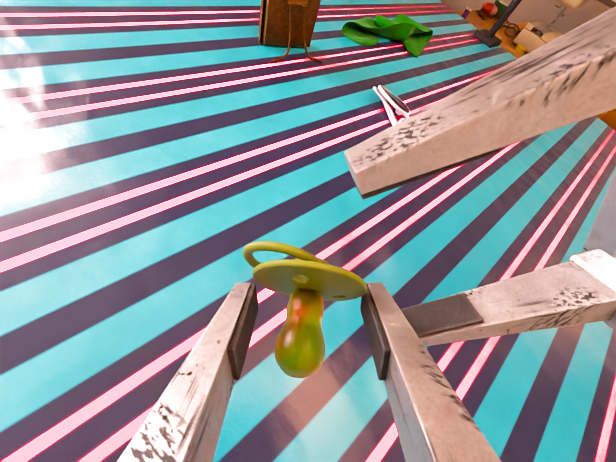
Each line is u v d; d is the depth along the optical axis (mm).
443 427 52
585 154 496
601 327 286
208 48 341
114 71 277
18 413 140
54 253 180
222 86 312
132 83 276
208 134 270
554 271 103
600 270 96
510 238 318
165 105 273
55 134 224
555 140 491
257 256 219
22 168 202
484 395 213
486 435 198
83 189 207
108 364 159
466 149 54
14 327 156
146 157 237
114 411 150
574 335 270
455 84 495
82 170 214
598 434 223
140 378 160
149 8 349
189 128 267
